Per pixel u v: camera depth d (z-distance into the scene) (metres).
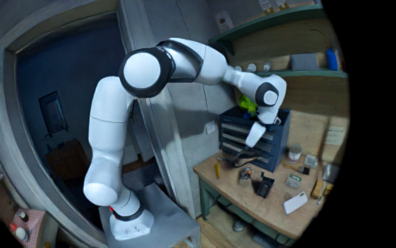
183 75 0.302
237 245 0.330
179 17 0.673
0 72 0.261
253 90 0.313
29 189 0.373
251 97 0.332
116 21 2.251
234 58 0.749
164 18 0.639
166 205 0.467
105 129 0.274
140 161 2.489
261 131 0.326
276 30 0.356
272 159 0.405
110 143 0.283
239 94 0.813
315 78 0.206
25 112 1.715
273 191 0.291
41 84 1.868
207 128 0.796
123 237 0.290
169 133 0.688
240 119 0.603
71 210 0.580
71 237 0.422
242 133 0.606
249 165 0.554
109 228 0.342
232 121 0.667
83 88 2.261
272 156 0.407
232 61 0.776
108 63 2.399
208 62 0.263
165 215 0.407
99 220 1.032
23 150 0.404
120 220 0.320
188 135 0.755
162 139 0.672
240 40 0.636
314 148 0.222
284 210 0.149
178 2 0.662
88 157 2.376
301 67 0.239
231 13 0.613
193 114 0.755
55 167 1.763
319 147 0.179
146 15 0.572
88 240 0.507
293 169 0.300
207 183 0.652
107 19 2.062
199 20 0.729
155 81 0.220
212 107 0.808
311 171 0.167
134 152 2.470
